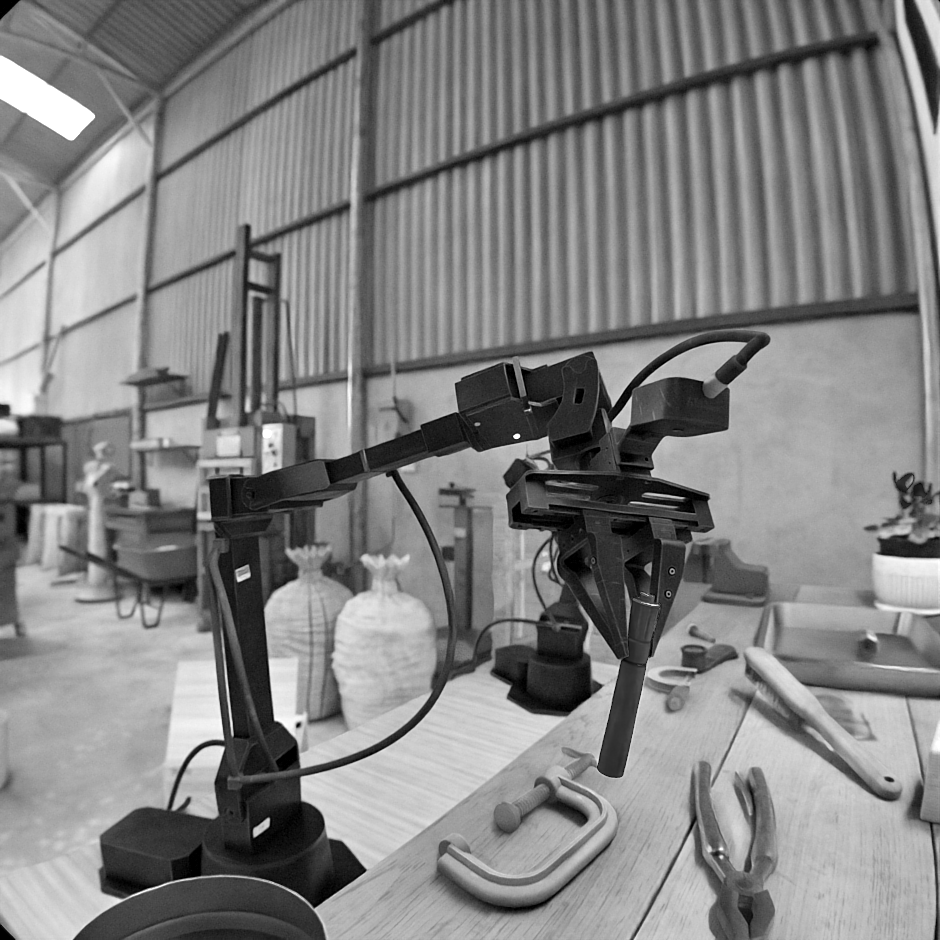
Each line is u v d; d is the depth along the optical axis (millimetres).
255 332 3956
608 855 378
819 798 432
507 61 3492
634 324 3021
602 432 416
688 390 319
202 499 3949
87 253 7243
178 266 5763
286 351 4681
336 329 4348
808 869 345
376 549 4072
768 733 561
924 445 2278
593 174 3151
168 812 602
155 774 1955
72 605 4561
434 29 3829
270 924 226
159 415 5885
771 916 288
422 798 751
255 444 3665
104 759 2030
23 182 8084
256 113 4999
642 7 2963
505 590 2390
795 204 2572
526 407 436
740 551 2714
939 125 1774
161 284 5857
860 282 2416
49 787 1780
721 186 2759
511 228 3483
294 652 2429
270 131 4900
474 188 3617
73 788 1797
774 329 2629
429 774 817
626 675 349
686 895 332
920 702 606
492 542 3515
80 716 2401
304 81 4583
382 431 3869
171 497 5721
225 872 485
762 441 2662
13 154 7375
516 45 3436
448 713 1040
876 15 2215
